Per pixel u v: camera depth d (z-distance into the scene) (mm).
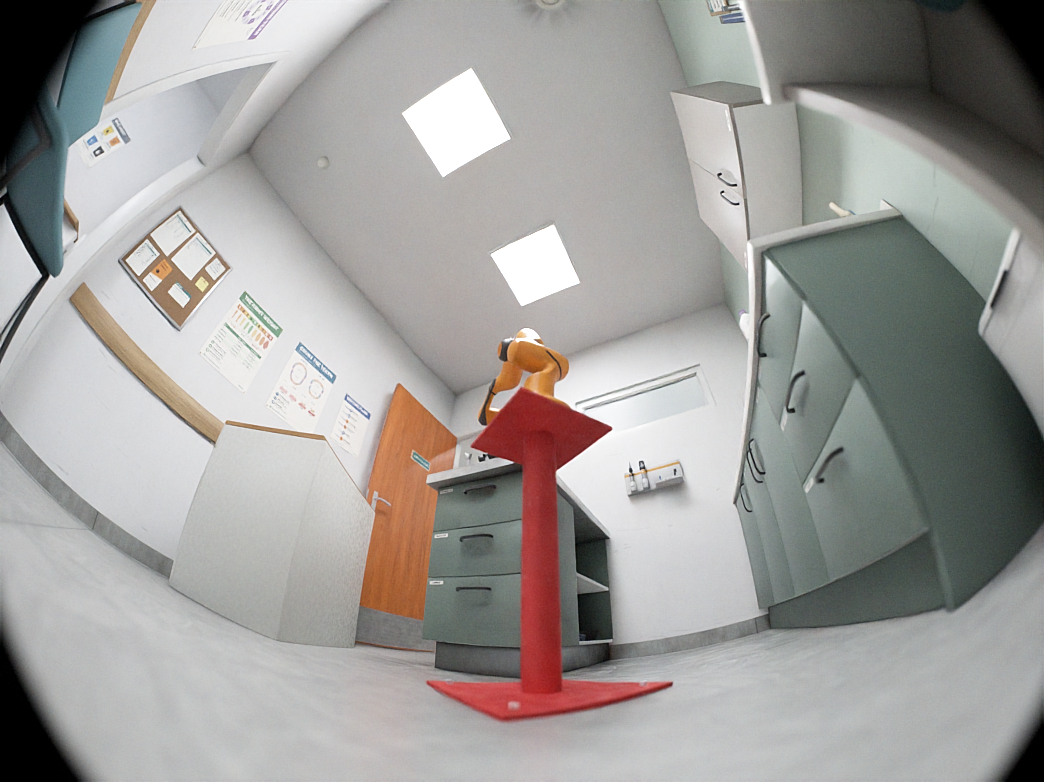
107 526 547
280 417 1806
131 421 807
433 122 1745
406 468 2679
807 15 186
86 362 537
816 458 658
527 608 733
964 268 319
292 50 859
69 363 424
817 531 685
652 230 2441
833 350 486
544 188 2206
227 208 1463
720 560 1831
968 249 283
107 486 602
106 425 649
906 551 332
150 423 924
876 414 376
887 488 355
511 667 1015
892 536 334
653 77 1523
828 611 683
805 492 757
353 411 2460
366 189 2086
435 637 1137
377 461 2387
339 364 2421
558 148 1970
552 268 2701
